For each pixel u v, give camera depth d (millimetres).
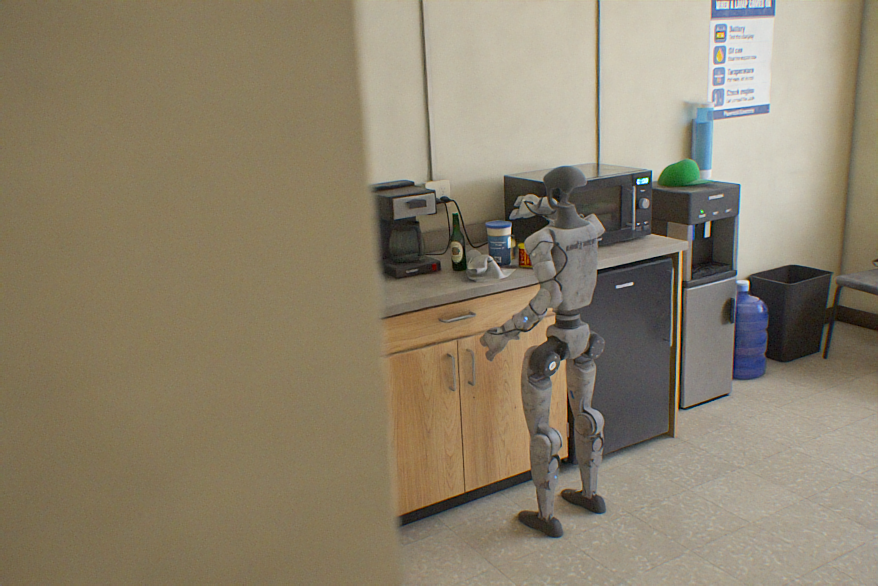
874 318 4975
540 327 3252
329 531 891
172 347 764
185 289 758
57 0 659
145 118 710
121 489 768
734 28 4230
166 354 762
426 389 3043
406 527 3198
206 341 779
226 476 818
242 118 751
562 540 3059
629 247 3473
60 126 679
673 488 3368
